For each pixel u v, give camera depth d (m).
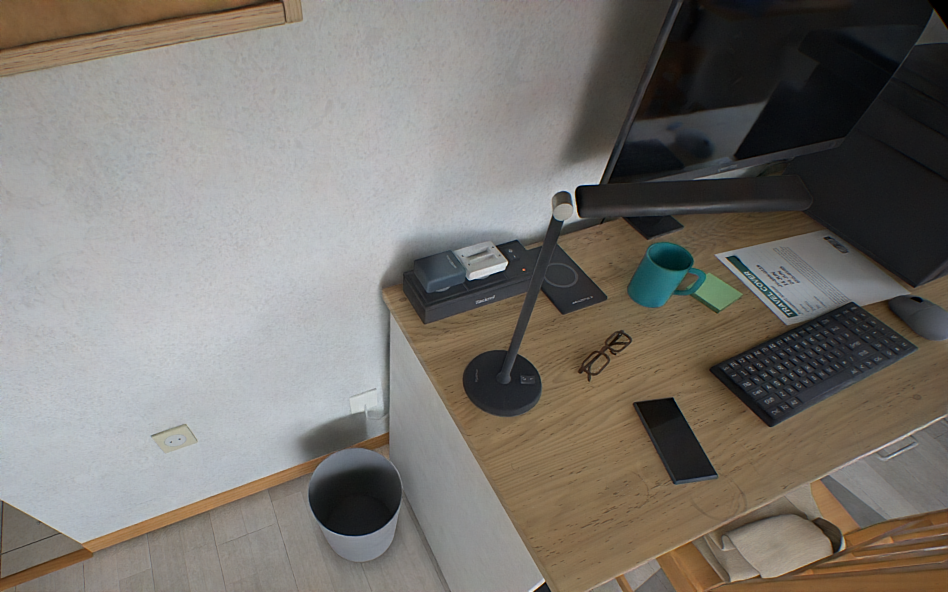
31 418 0.927
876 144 0.900
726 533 0.919
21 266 0.690
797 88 0.752
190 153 0.658
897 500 1.443
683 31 0.617
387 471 1.295
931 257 0.879
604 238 1.029
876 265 0.965
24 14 0.477
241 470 1.390
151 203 0.691
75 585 1.367
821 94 0.778
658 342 0.866
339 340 1.099
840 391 0.798
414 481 1.314
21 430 0.941
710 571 0.908
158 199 0.691
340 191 0.795
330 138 0.717
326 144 0.722
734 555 0.915
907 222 0.896
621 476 0.723
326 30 0.602
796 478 0.714
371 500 1.486
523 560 0.744
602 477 0.723
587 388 0.813
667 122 0.728
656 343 0.864
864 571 0.617
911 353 0.828
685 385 0.812
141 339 0.880
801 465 0.725
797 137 0.843
